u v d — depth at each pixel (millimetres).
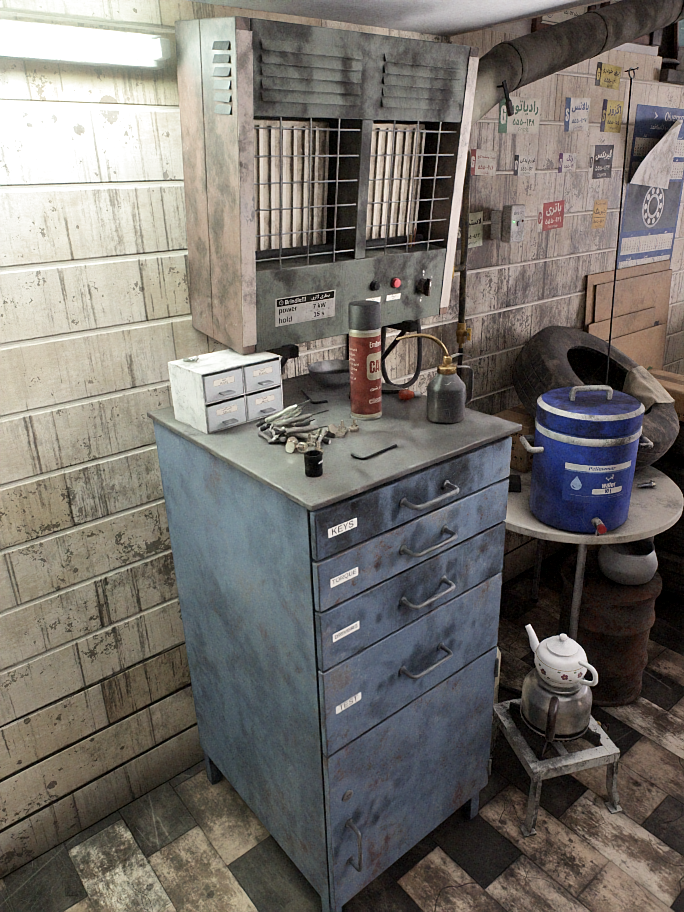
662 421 2135
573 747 1971
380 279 1566
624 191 2514
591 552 2204
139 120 1354
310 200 1478
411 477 1187
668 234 2806
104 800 1776
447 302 1744
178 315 1524
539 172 2177
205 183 1340
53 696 1594
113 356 1456
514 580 2779
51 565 1500
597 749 1718
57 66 1237
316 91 1273
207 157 1309
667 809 1773
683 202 2812
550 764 1679
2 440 1359
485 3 1442
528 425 2156
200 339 1576
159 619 1725
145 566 1654
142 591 1669
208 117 1269
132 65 1286
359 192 1435
